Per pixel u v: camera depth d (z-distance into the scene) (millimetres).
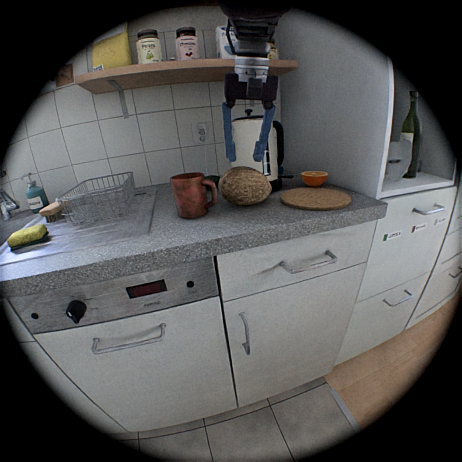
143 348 496
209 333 532
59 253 393
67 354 444
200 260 431
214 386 654
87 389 515
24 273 334
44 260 372
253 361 645
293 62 643
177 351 531
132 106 749
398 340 1039
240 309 524
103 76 527
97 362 479
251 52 326
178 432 772
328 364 817
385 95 434
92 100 700
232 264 457
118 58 567
